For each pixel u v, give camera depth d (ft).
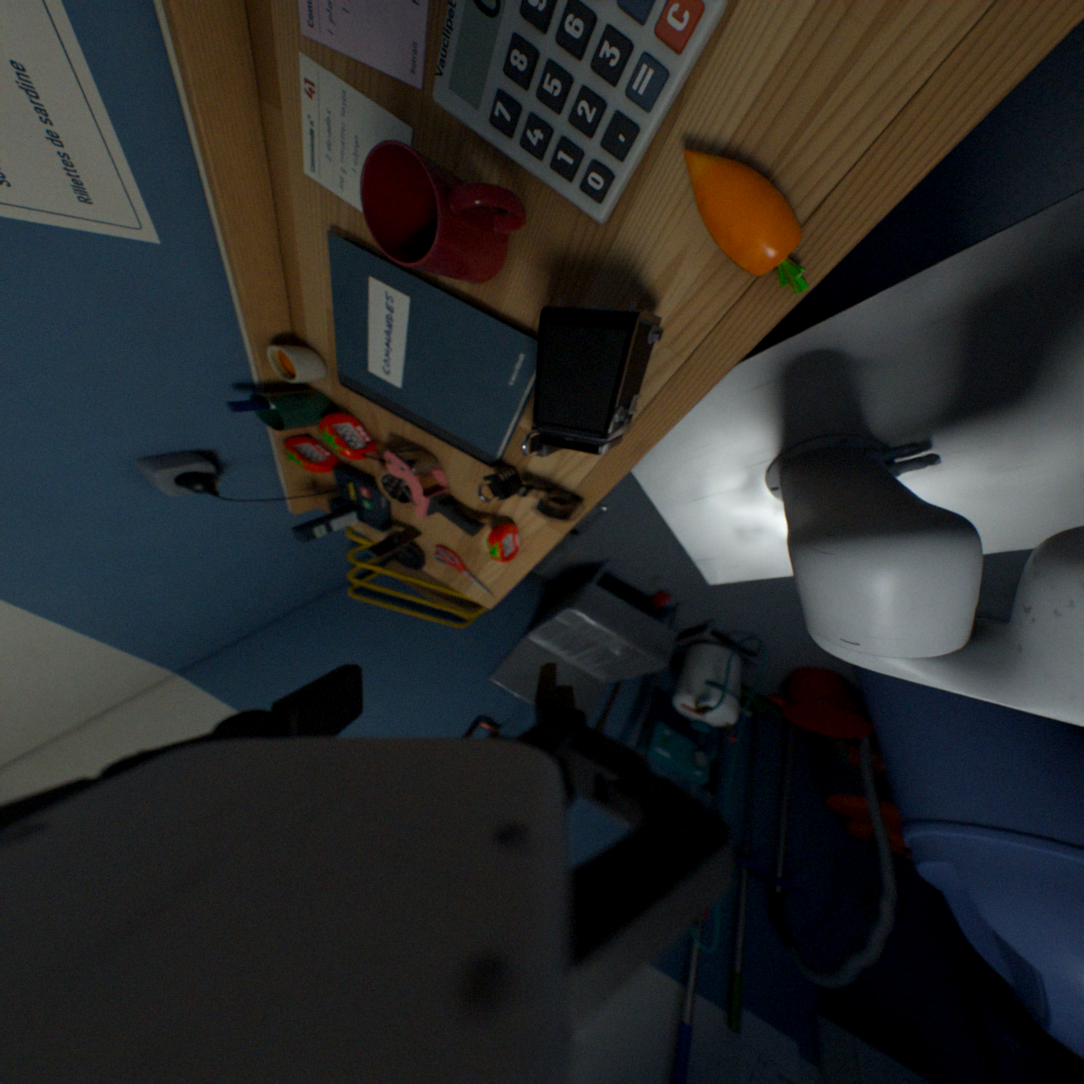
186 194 1.134
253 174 1.173
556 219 0.965
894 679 3.677
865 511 0.721
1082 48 1.588
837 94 0.663
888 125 0.665
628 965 0.166
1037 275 0.886
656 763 4.635
